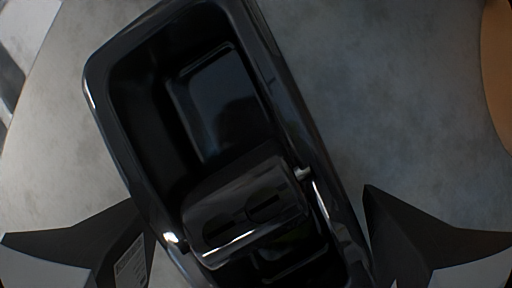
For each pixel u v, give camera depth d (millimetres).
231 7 96
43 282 65
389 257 99
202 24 118
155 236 109
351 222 113
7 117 477
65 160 172
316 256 156
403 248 88
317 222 154
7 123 478
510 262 63
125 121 105
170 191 115
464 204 163
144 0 162
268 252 157
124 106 109
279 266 157
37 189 175
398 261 91
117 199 172
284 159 102
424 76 158
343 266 133
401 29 156
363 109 161
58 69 167
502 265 64
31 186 175
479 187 161
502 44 127
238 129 152
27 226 178
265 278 158
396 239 94
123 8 162
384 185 164
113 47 98
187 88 152
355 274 121
